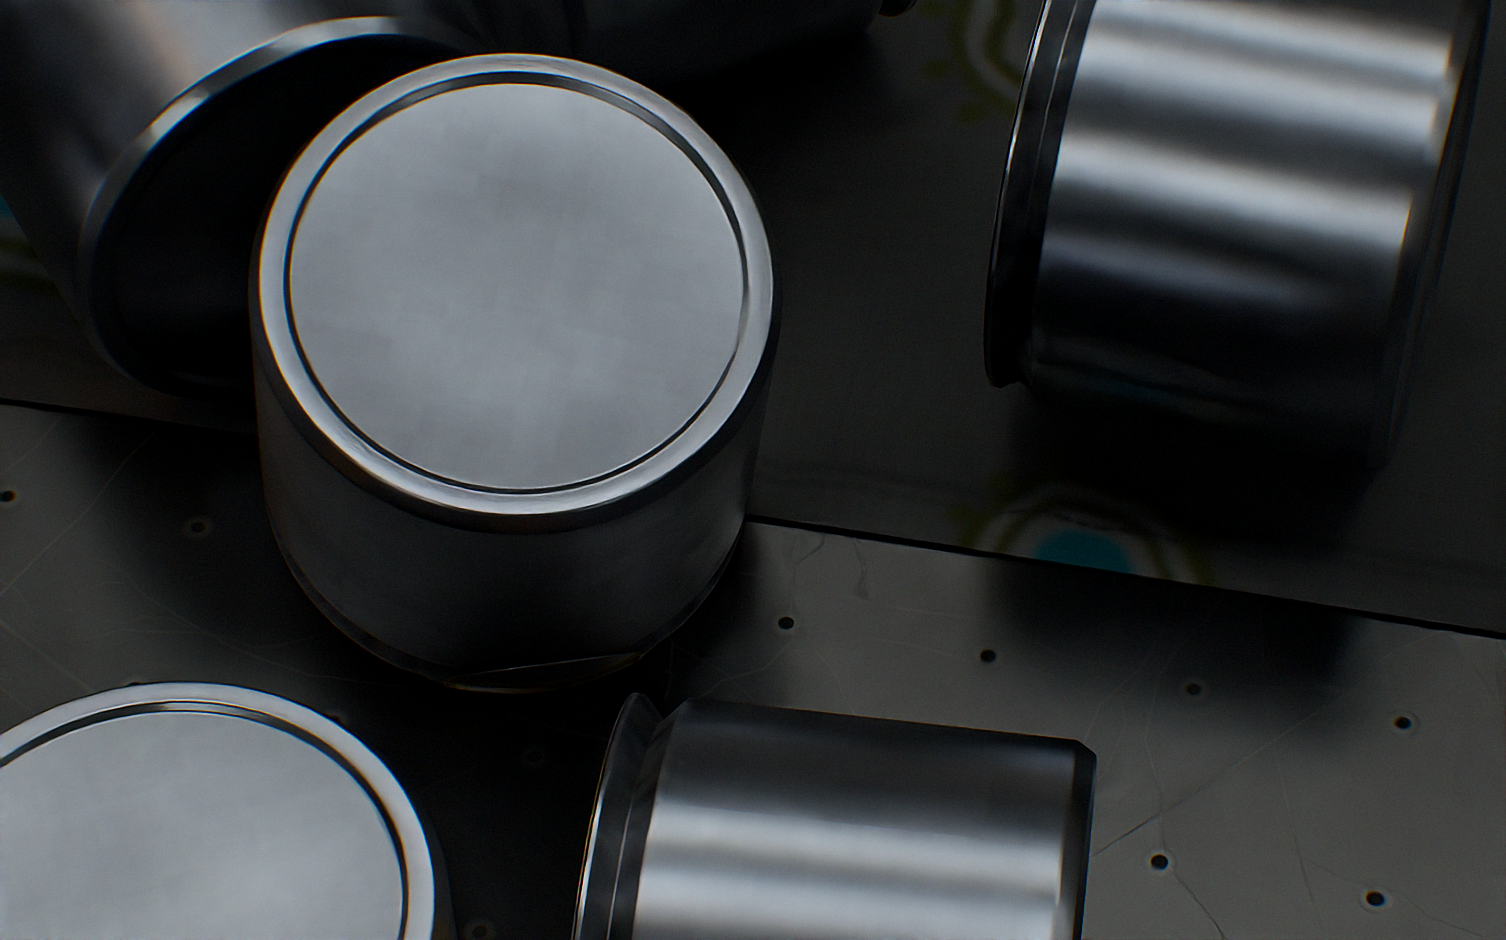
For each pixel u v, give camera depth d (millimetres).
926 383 529
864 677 501
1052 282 485
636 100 479
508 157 475
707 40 531
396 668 503
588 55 523
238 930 423
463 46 500
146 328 507
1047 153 482
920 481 518
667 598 492
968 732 431
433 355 464
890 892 409
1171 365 488
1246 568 508
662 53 529
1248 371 485
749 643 504
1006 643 503
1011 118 558
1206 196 477
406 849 427
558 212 473
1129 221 480
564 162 476
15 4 502
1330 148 475
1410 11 482
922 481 518
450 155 475
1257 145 476
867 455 521
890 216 547
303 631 507
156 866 428
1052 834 413
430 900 423
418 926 421
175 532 518
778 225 546
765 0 530
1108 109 479
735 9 529
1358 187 474
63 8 497
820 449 522
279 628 508
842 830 413
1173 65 479
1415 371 522
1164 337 485
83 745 438
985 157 553
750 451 481
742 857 411
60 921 424
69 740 438
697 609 508
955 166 552
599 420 463
